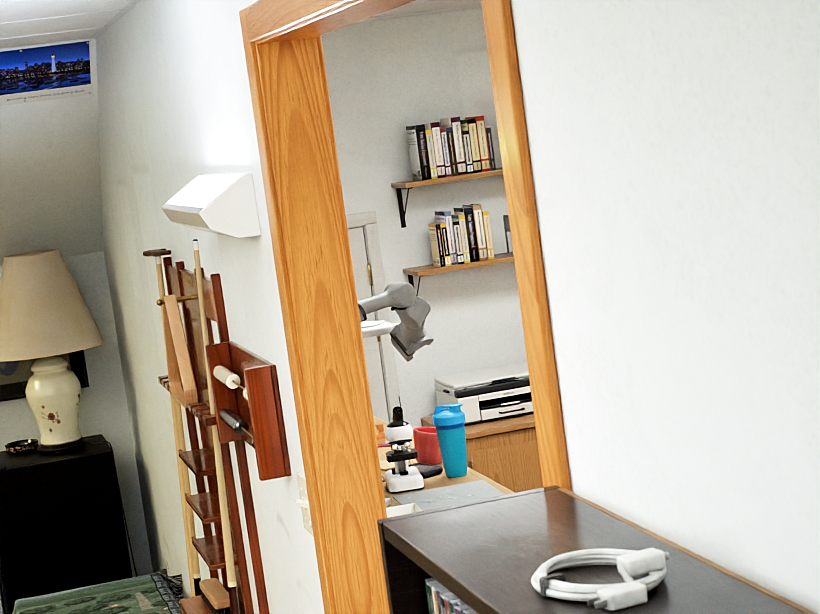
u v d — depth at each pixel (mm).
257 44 3202
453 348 7426
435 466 5049
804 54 1238
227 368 4044
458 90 7347
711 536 1534
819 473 1317
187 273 4521
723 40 1358
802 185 1271
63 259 6676
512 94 1827
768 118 1306
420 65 7296
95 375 7040
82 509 6563
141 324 6024
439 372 7418
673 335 1545
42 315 6530
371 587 3336
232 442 4327
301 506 3408
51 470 6523
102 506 6582
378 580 3339
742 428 1437
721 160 1395
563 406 1863
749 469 1436
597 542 1608
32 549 6526
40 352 6501
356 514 3318
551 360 1859
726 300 1428
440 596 1746
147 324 5832
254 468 4045
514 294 7480
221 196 3448
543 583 1452
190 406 4333
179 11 4049
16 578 6519
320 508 3304
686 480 1569
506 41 1820
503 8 1816
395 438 4828
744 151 1353
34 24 5051
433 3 6626
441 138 7135
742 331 1408
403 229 7330
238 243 3758
